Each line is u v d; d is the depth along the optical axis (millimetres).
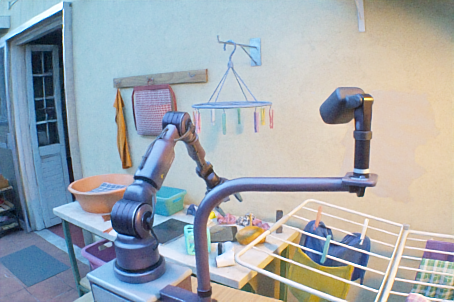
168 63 1731
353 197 1311
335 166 1333
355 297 1371
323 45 1264
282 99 1412
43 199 3367
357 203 1305
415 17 1037
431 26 1010
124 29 1881
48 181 3423
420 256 1178
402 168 1175
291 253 1523
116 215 734
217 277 1127
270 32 1380
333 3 1202
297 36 1317
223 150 1634
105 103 2096
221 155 1646
